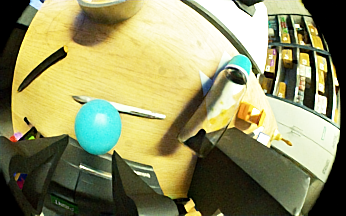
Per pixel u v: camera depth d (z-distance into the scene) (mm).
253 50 247
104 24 102
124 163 76
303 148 474
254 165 113
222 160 154
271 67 1169
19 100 67
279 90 1075
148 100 158
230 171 134
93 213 67
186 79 166
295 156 550
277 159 109
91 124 87
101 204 74
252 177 95
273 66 1130
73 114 125
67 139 71
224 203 132
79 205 61
